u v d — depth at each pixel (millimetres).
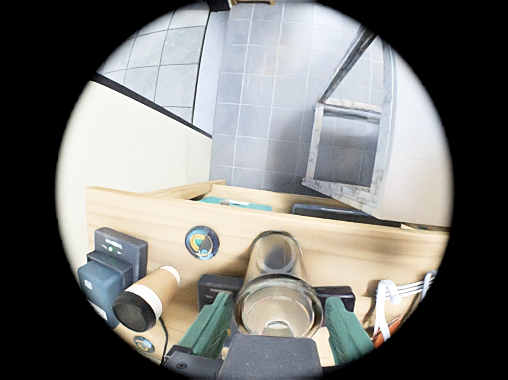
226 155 1116
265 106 1059
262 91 1048
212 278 272
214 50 1039
